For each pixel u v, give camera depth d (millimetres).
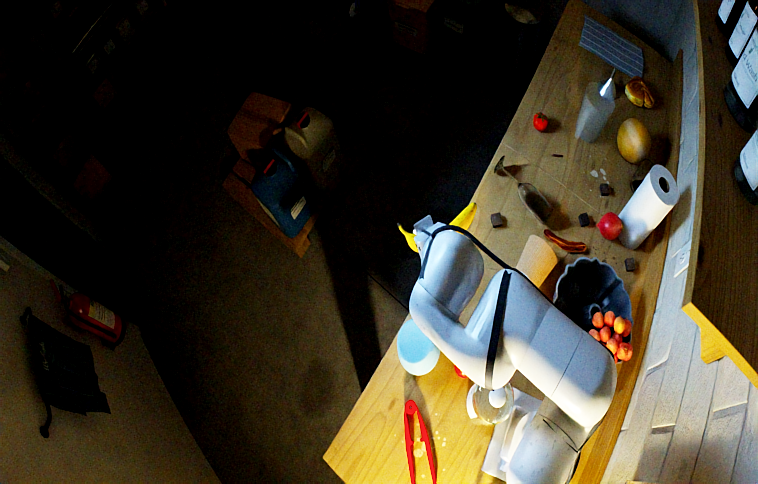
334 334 1848
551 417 371
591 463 666
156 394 1695
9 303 864
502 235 971
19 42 1859
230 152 2502
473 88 2348
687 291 298
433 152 2188
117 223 2487
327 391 1736
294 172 1749
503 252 951
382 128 2329
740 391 279
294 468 1604
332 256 2026
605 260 882
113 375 1399
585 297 850
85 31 3333
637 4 1427
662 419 481
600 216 935
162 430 1486
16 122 1765
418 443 801
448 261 422
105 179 2520
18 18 2312
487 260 951
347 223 2093
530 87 1165
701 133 369
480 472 747
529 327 352
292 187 1742
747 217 293
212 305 2033
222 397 1799
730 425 275
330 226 2104
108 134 3055
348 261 1998
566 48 1223
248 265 2097
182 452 1505
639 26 1498
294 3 3173
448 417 813
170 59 3298
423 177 2129
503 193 1021
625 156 955
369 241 2024
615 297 785
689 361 465
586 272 839
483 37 2281
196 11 3626
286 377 1796
